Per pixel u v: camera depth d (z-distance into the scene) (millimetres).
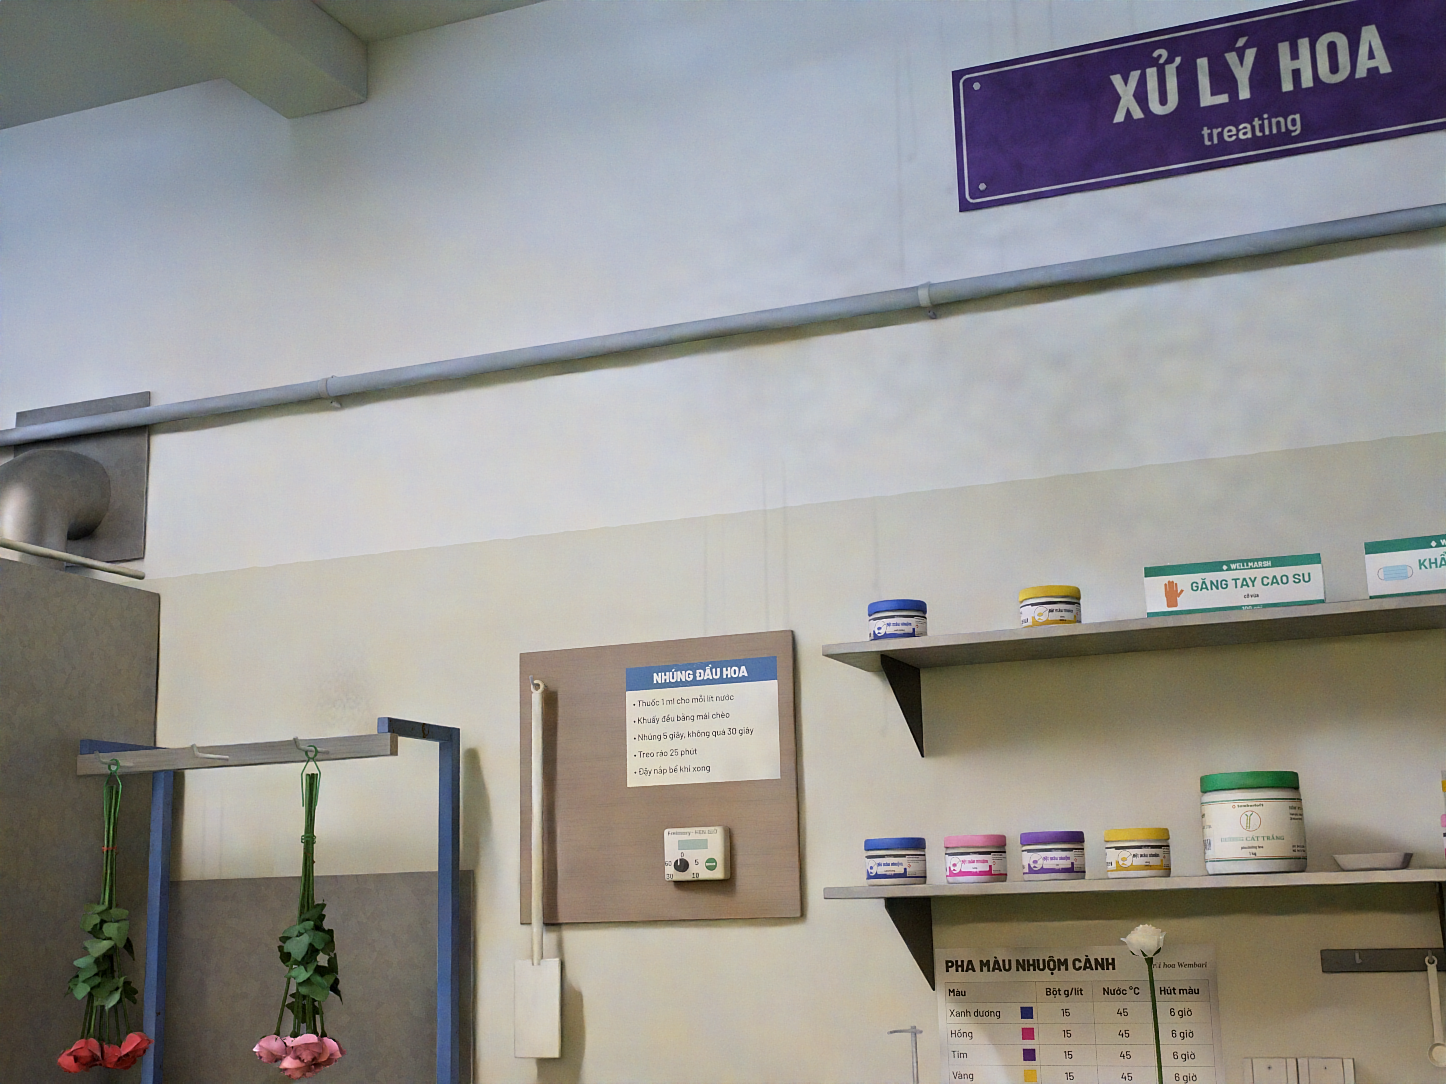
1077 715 2649
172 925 3172
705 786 2834
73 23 3269
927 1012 2656
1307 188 2657
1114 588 2661
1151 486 2667
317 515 3226
